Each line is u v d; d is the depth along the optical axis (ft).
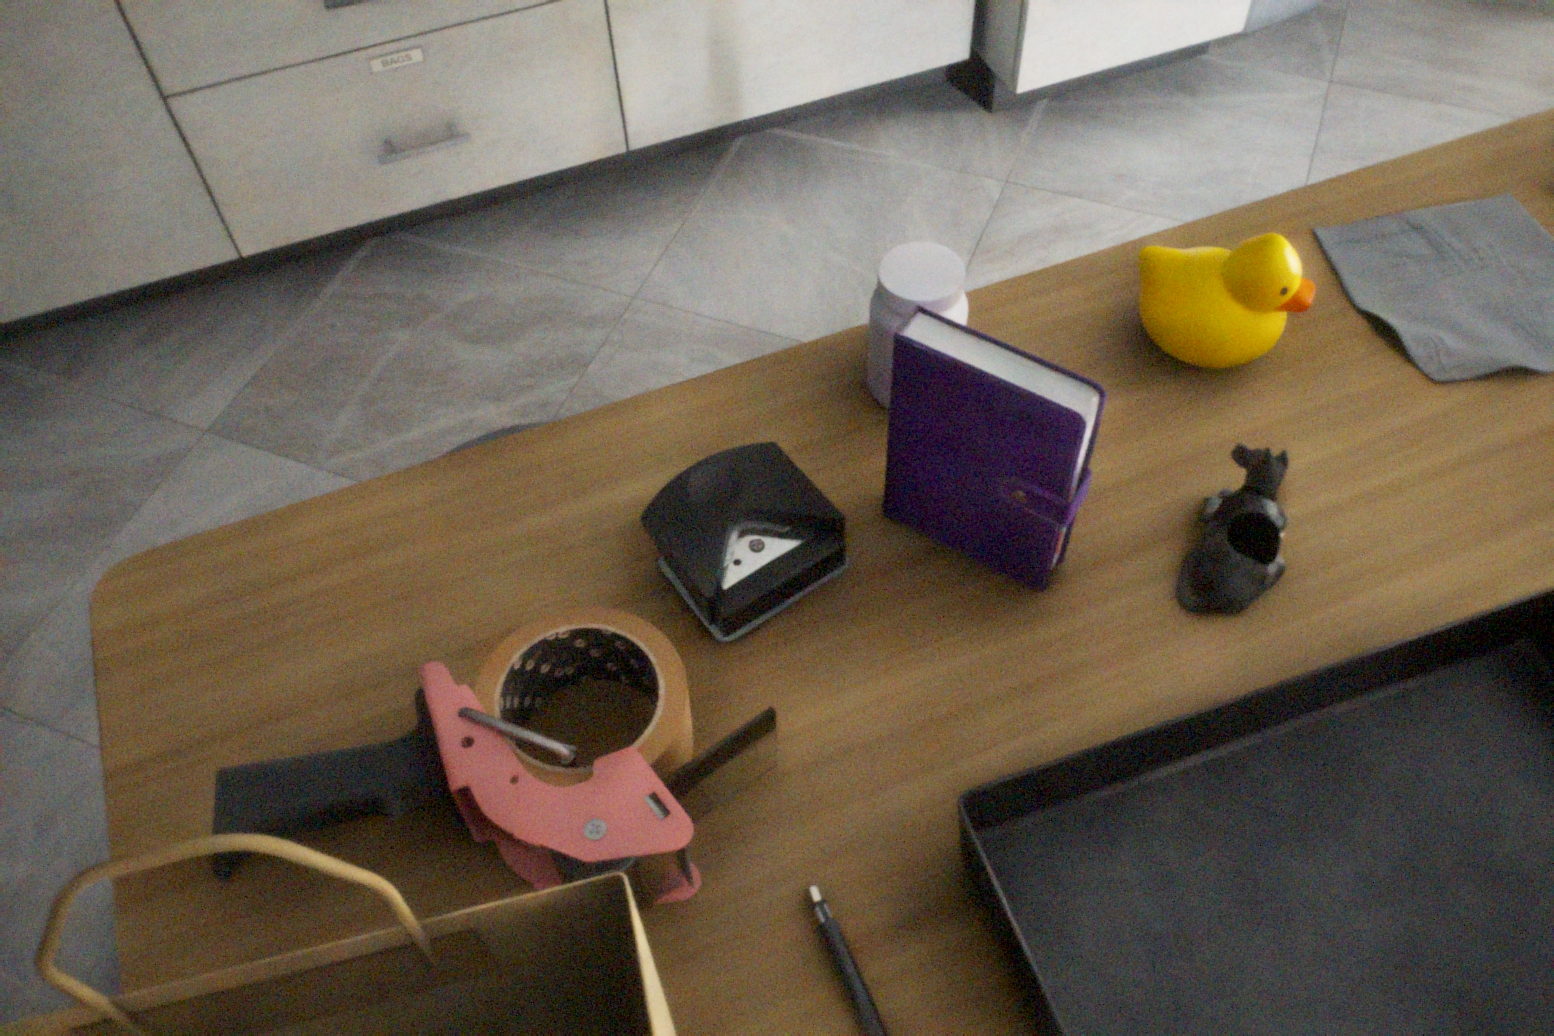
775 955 1.849
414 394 5.898
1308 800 1.953
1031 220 6.502
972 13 6.678
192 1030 1.169
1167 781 1.980
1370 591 2.194
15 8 4.888
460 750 1.838
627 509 2.353
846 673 2.129
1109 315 2.619
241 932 1.893
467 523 2.344
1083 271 2.701
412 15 5.522
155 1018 1.126
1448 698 2.051
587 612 2.007
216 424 5.824
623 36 5.994
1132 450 2.401
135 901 1.926
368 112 5.786
